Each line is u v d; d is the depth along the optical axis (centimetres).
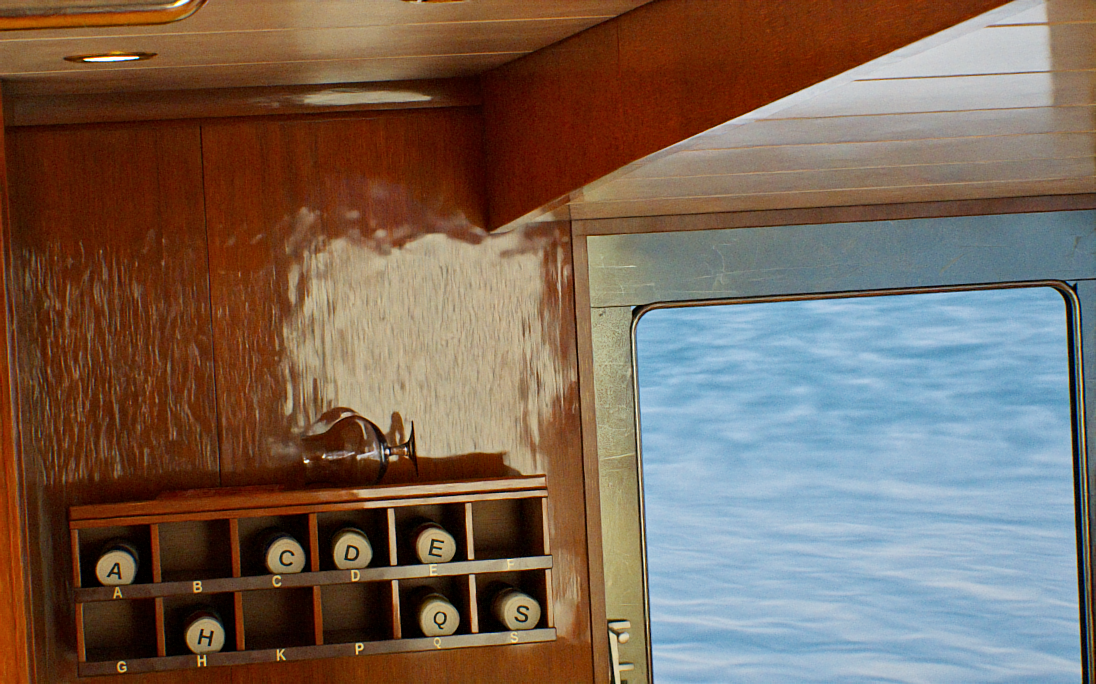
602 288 402.2
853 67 200.0
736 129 264.8
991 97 245.8
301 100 386.7
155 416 385.4
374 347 390.0
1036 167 345.6
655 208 379.1
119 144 383.5
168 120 384.0
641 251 402.9
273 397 388.0
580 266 393.9
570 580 395.5
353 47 311.3
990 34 193.6
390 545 371.0
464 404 392.3
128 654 376.0
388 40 302.3
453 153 390.9
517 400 393.5
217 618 373.8
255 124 386.3
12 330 334.8
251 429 387.6
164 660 365.9
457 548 382.6
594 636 395.9
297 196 387.6
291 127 387.2
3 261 331.7
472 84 390.3
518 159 359.9
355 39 297.9
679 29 257.3
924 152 311.0
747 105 232.3
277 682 389.3
